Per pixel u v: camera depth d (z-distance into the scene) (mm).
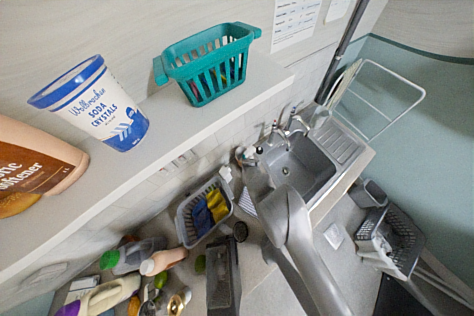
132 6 189
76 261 519
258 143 846
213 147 615
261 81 264
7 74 153
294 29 428
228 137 634
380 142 1022
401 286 921
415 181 865
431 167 748
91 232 468
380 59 793
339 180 650
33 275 399
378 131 1005
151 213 667
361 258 1087
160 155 201
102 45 196
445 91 585
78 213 169
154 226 669
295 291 260
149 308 476
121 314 486
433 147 705
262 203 174
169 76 173
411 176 881
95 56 151
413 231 952
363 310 912
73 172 191
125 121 185
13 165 133
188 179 669
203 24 276
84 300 347
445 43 534
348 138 772
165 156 202
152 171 206
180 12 237
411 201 937
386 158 1021
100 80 141
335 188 634
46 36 151
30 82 166
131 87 272
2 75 152
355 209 1301
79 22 161
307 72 658
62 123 222
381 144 1020
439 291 875
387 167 1039
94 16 168
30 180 151
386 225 1129
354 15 532
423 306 844
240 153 769
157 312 427
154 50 254
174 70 164
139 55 244
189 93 210
